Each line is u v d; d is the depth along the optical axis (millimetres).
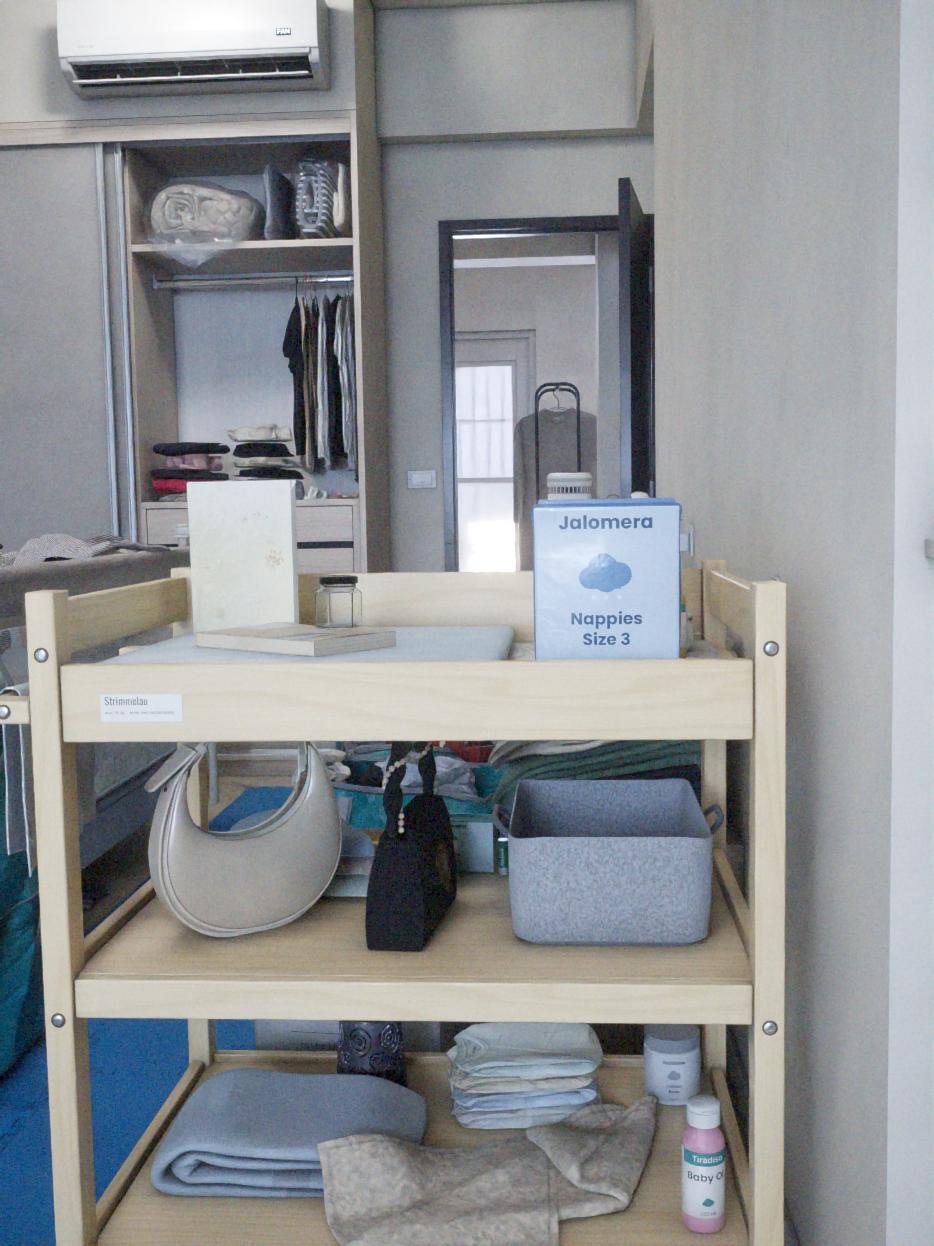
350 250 5025
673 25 3412
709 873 1529
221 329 5503
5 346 4954
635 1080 1936
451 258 5476
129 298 4989
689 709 1387
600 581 1475
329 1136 1660
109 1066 2396
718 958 1492
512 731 1402
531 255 6908
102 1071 2375
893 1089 1199
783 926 1395
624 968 1465
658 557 1469
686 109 3074
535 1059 1804
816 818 1536
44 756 1433
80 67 4647
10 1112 2219
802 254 1588
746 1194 1590
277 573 1790
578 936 1533
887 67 1161
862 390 1273
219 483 1795
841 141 1358
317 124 4779
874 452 1226
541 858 1523
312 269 5413
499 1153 1717
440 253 5427
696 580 1910
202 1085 1827
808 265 1550
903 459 1148
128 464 4986
